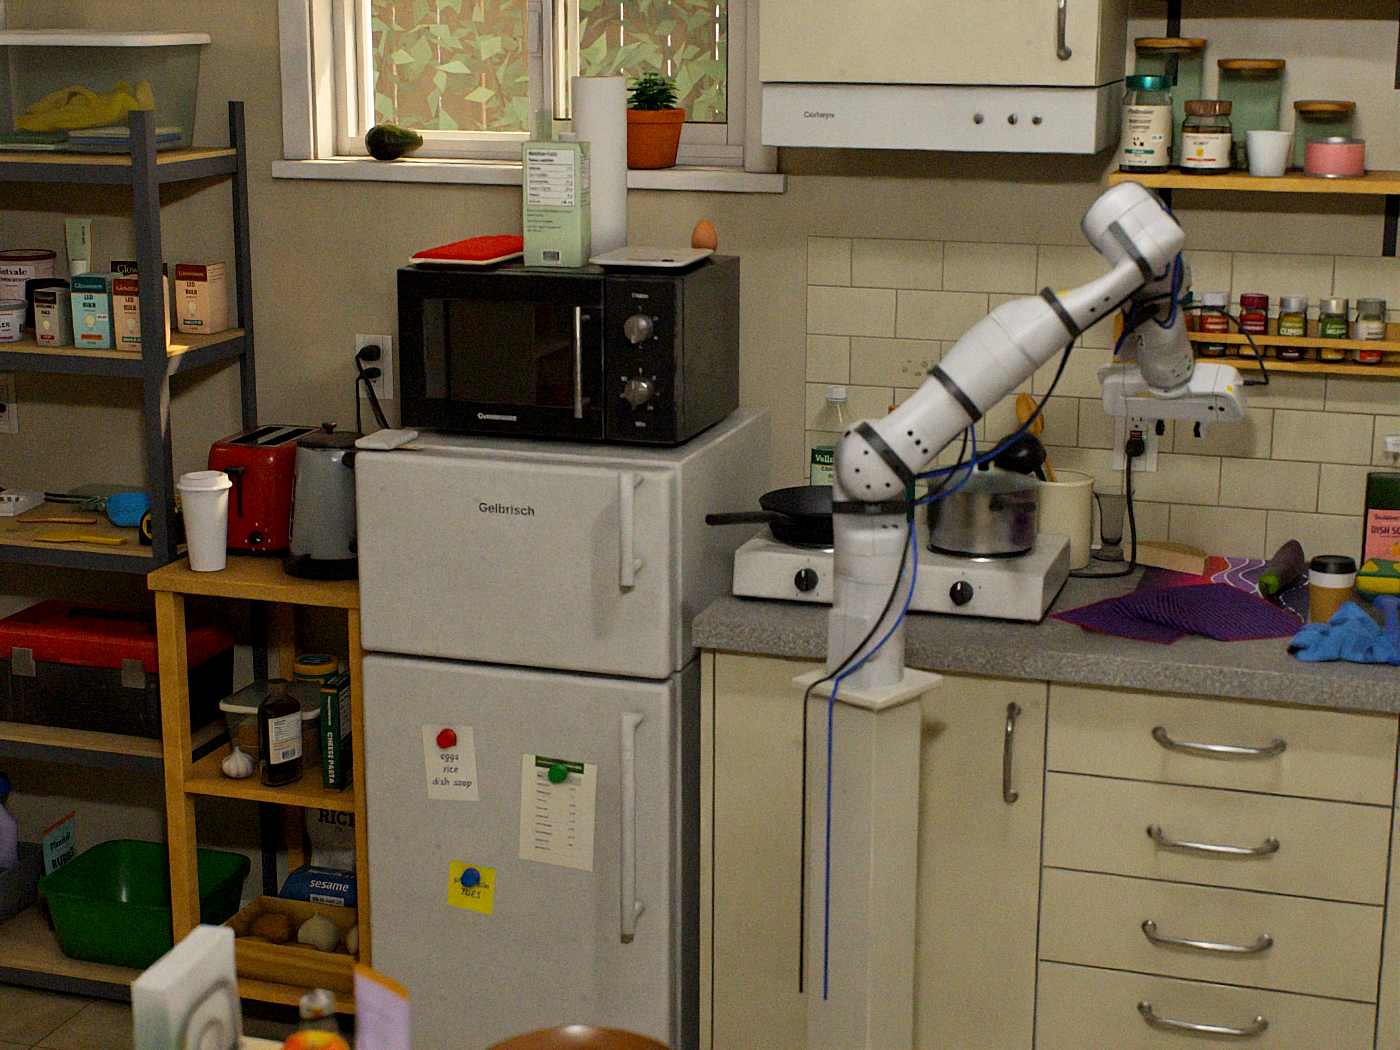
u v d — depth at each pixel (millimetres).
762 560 3335
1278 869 3110
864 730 2844
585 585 3325
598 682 3356
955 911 3272
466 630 3402
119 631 4019
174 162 3759
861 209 3680
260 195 4009
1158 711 3113
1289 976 3139
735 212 3747
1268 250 3497
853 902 2906
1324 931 3110
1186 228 3528
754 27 3655
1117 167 3539
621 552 3229
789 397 3789
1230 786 3105
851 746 2863
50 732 4033
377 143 3898
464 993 3545
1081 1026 3251
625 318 3340
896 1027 2978
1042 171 3577
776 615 3278
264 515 3780
